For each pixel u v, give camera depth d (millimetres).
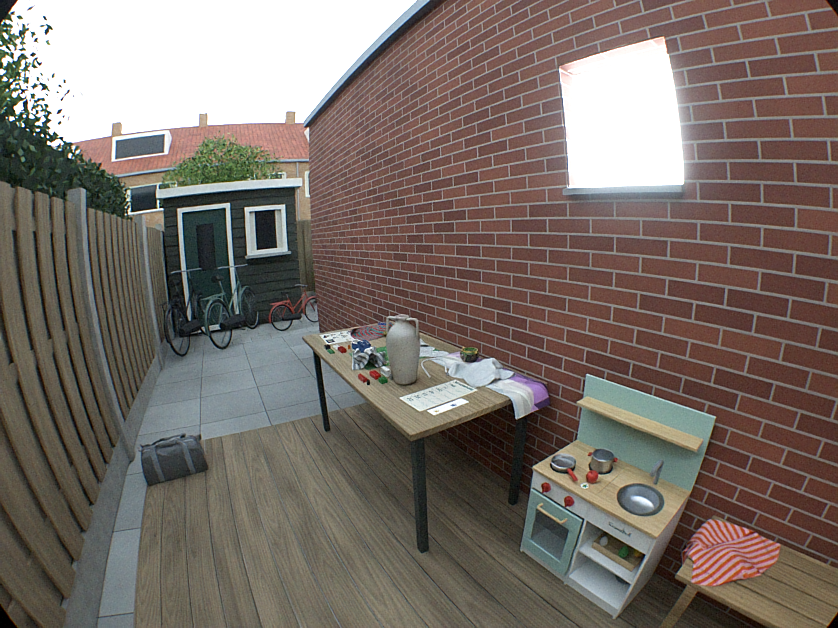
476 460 2150
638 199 1078
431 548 1454
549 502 1199
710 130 787
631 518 909
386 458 2212
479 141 1711
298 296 6211
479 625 1018
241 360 4132
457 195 1941
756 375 783
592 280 1312
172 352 4434
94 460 1327
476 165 1766
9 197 768
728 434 867
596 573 1122
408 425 1252
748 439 802
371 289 3118
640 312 1148
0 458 583
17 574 456
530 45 1287
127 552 1160
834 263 538
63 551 773
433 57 1878
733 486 835
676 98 849
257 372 3744
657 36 822
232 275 5447
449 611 1097
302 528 1562
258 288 5777
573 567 1136
